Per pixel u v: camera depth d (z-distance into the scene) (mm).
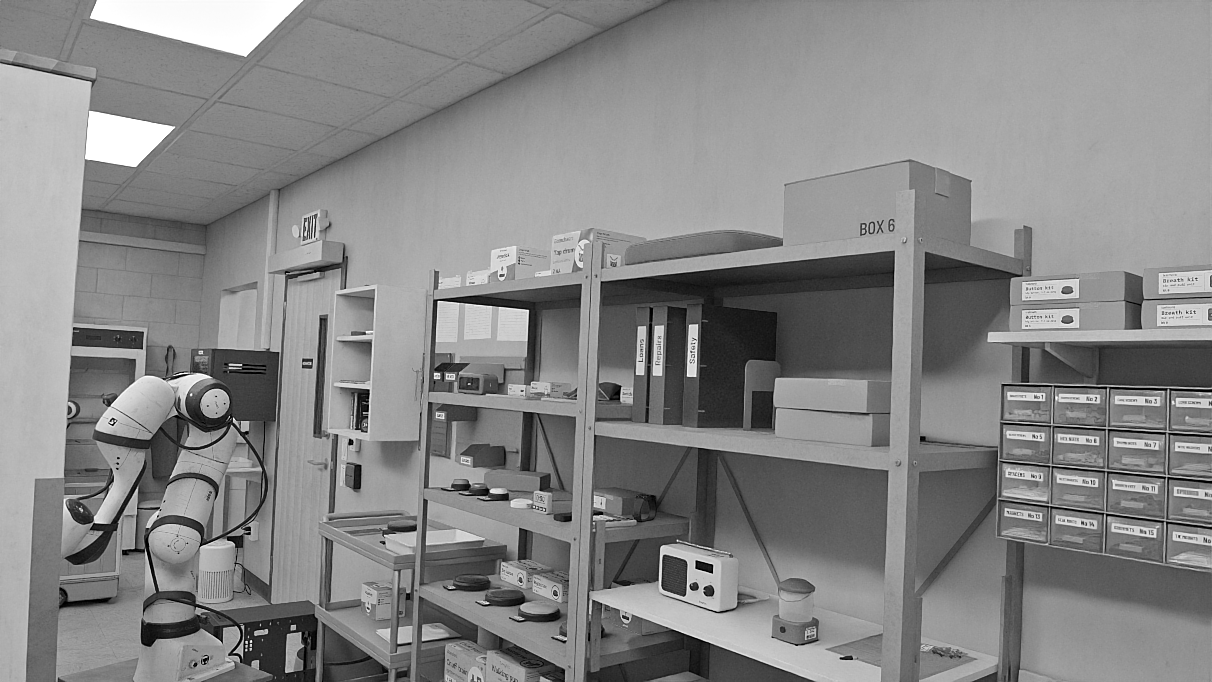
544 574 2770
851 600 1986
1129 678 1507
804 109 2183
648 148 2664
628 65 2768
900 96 1960
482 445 3247
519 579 2823
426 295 3810
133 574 5816
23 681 1210
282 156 4746
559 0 2645
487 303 2964
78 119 1261
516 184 3270
